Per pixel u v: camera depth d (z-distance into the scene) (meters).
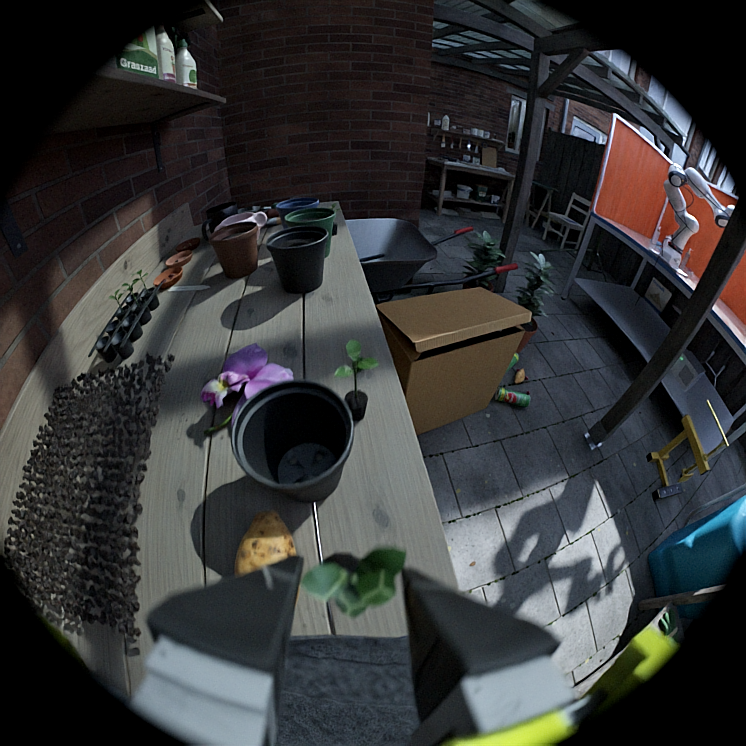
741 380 0.930
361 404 0.270
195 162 0.737
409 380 0.898
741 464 0.815
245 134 0.980
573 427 1.248
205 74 0.544
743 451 0.854
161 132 0.450
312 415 0.243
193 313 0.419
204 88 0.590
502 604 0.730
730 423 0.881
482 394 1.197
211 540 0.199
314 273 0.426
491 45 1.071
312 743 0.074
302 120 0.997
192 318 0.409
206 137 0.771
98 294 0.352
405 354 0.863
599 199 1.399
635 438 1.168
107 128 0.238
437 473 1.118
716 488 0.784
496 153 3.065
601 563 0.755
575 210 2.902
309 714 0.095
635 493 0.944
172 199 0.635
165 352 0.356
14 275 0.144
